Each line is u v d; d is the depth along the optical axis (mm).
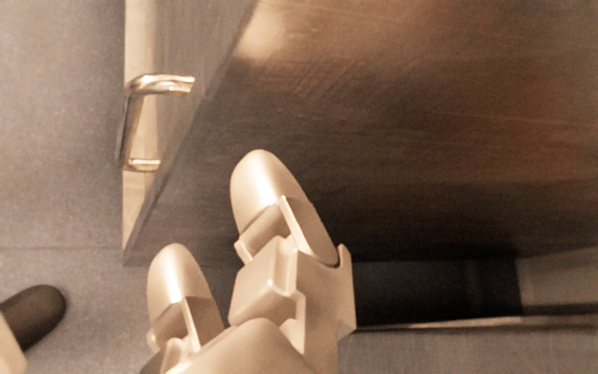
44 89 860
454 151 281
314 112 216
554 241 700
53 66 873
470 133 254
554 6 151
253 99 200
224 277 886
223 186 322
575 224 563
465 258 850
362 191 357
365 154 276
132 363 808
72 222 826
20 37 867
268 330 121
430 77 191
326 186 337
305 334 132
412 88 199
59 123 855
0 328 116
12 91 842
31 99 849
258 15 146
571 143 279
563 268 854
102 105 885
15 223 799
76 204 835
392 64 179
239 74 180
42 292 771
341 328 149
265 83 187
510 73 192
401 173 318
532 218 508
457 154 286
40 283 791
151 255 596
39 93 856
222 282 883
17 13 874
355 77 187
